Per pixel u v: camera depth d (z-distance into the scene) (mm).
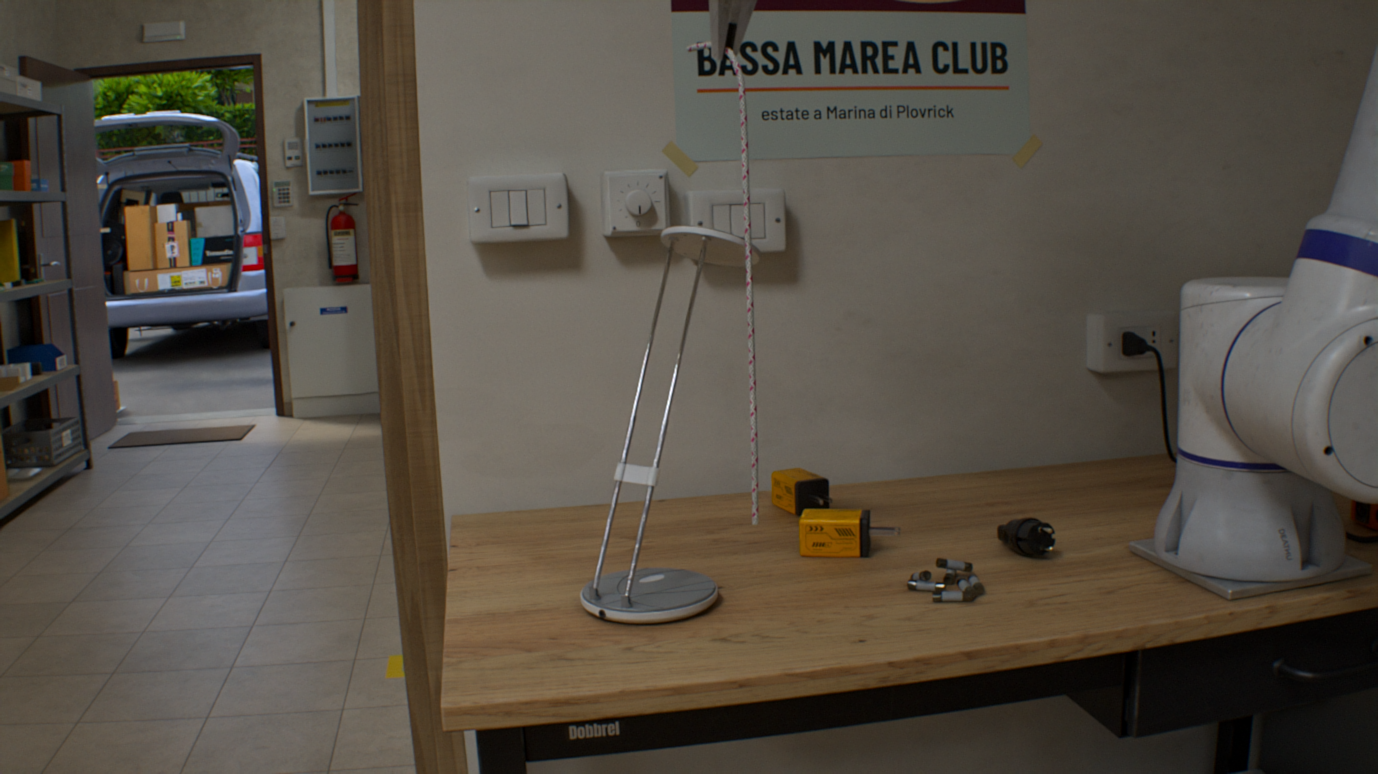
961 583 1163
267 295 6884
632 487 1606
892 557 1287
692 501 1569
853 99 1588
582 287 1559
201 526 4468
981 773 1760
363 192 6906
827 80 1578
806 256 1606
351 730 2630
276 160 6791
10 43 5698
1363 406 898
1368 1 1713
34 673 2939
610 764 1653
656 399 1596
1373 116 941
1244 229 1720
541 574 1278
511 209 1485
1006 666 1021
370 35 1715
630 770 1659
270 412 7118
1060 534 1337
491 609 1169
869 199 1611
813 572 1249
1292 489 1095
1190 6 1658
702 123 1557
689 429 1609
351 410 6937
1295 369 936
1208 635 1056
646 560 1316
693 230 1168
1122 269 1691
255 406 7386
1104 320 1649
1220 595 1096
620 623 1118
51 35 6353
